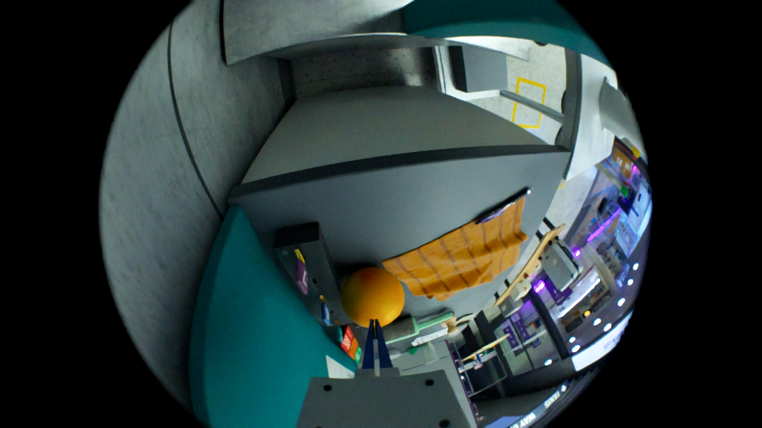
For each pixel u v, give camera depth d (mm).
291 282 335
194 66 139
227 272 161
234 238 190
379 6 197
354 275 311
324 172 238
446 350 1116
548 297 4525
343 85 917
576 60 189
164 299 92
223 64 213
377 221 286
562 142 358
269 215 241
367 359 156
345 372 569
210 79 186
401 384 112
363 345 652
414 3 167
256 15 162
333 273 299
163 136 113
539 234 1705
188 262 141
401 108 501
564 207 2270
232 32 166
